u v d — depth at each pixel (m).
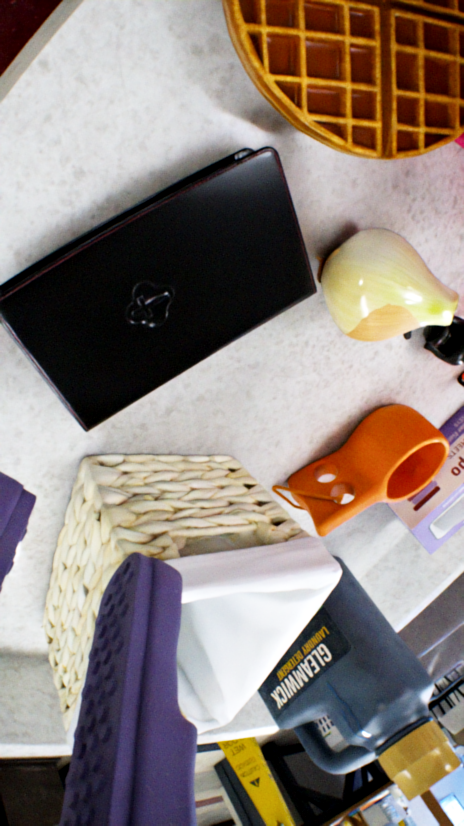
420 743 0.441
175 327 0.311
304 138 0.304
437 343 0.444
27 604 0.447
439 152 0.352
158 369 0.323
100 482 0.353
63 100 0.235
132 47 0.232
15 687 0.473
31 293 0.259
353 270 0.319
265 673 0.409
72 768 0.072
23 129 0.235
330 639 0.525
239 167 0.267
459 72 0.258
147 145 0.268
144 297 0.290
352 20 0.231
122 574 0.103
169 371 0.328
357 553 0.671
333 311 0.346
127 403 0.328
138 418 0.379
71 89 0.233
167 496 0.368
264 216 0.291
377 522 0.643
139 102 0.251
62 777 2.697
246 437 0.442
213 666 0.438
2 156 0.238
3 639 0.462
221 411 0.412
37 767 2.489
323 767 0.527
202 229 0.280
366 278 0.315
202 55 0.249
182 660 0.469
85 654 0.350
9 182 0.248
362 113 0.253
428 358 0.491
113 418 0.369
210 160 0.289
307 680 0.529
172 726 0.073
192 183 0.262
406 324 0.333
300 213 0.336
